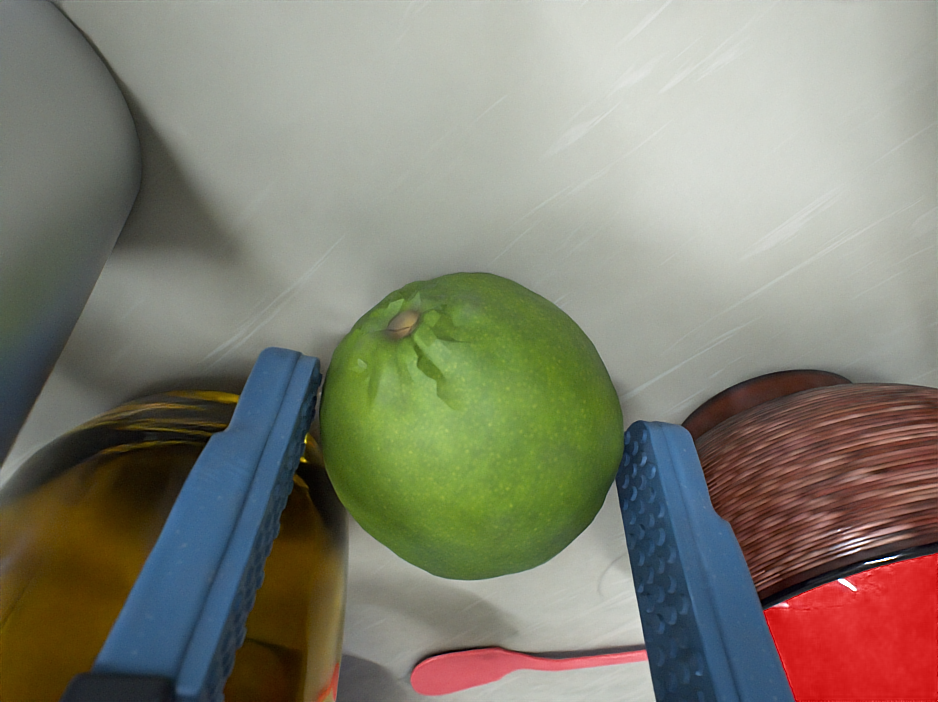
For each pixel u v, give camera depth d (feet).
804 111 0.398
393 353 0.321
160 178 0.382
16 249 0.226
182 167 0.379
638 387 0.558
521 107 0.374
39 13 0.300
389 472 0.323
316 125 0.369
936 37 0.379
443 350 0.315
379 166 0.390
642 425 0.398
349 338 0.358
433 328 0.320
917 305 0.524
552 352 0.334
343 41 0.341
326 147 0.378
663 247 0.456
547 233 0.436
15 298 0.220
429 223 0.421
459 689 0.964
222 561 0.263
